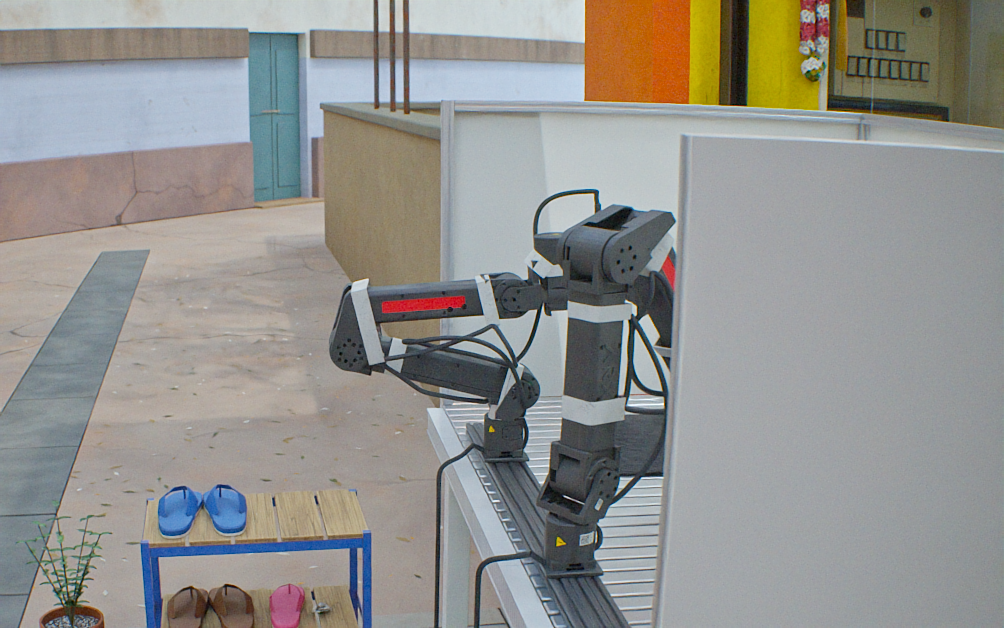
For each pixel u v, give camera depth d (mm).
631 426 2039
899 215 847
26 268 9226
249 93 12926
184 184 12259
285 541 2681
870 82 2666
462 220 2142
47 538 3760
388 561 3555
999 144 1674
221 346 6375
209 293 7931
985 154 836
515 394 1773
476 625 1468
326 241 10040
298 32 13112
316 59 13396
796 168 833
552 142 2109
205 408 5199
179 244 10304
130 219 11855
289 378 5688
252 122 13061
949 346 880
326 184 9825
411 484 4215
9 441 4768
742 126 2117
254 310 7330
